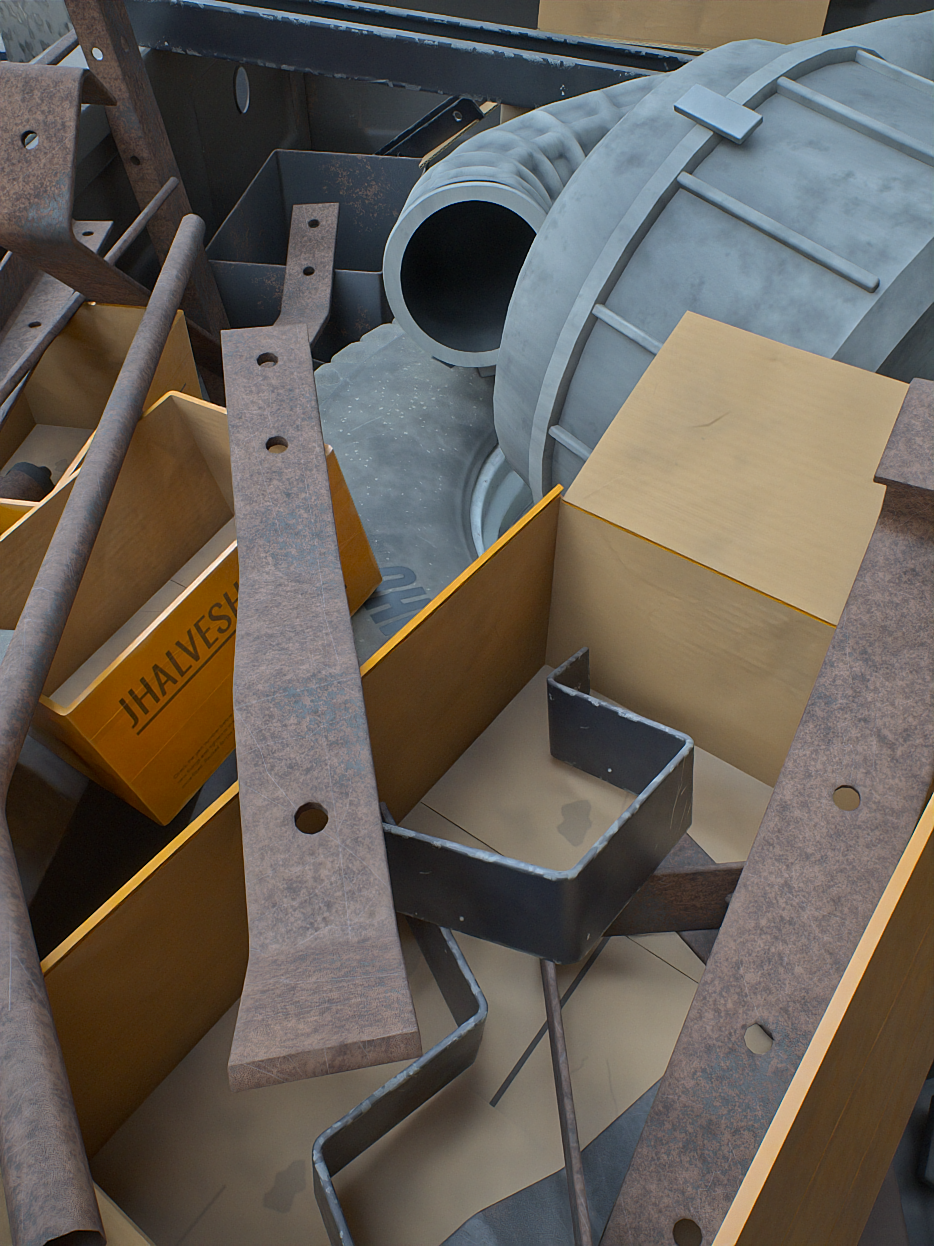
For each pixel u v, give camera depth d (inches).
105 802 27.05
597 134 36.27
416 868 17.64
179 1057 18.45
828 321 20.83
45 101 24.61
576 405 24.90
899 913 9.51
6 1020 12.20
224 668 22.99
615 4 54.89
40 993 12.80
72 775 25.78
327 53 40.57
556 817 22.18
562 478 26.86
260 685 16.68
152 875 15.04
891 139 21.57
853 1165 10.48
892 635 18.05
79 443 34.41
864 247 20.79
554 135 35.66
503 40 42.38
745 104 22.54
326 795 15.66
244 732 16.13
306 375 24.10
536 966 19.87
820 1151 9.09
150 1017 16.84
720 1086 16.01
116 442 23.62
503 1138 17.65
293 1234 16.62
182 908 16.11
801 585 19.15
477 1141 17.61
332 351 47.53
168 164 40.38
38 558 24.51
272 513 21.90
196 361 40.02
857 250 20.82
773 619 19.62
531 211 29.92
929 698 17.47
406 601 27.06
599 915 17.21
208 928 17.11
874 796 17.09
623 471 21.03
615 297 23.37
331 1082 18.29
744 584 19.56
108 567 26.37
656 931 20.09
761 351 21.06
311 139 66.92
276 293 45.69
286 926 14.57
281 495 22.17
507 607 21.58
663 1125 16.00
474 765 23.14
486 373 33.58
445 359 32.65
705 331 21.60
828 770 17.44
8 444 33.67
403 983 12.59
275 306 46.19
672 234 22.61
